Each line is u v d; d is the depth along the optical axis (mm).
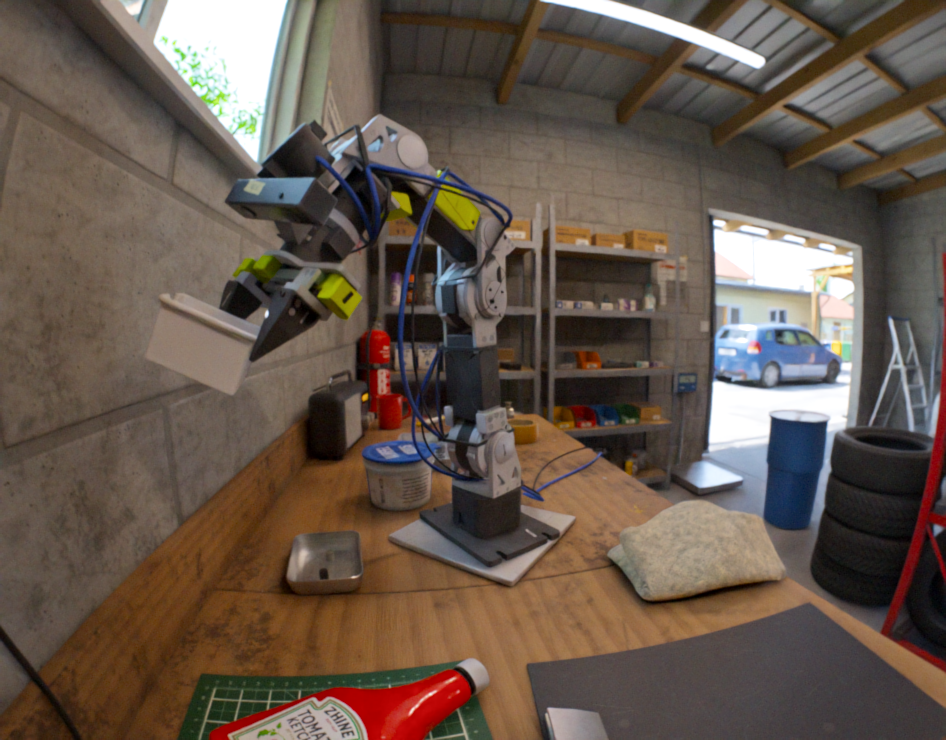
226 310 336
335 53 1047
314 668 292
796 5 1670
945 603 924
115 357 274
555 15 2147
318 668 293
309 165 323
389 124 367
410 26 2218
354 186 364
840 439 1521
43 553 161
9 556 128
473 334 504
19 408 159
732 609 367
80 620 178
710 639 323
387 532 570
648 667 299
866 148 3018
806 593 366
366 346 1921
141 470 305
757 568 396
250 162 495
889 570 1170
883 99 2274
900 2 1264
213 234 464
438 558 498
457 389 536
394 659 317
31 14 100
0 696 78
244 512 501
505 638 354
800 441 2046
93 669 156
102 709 146
